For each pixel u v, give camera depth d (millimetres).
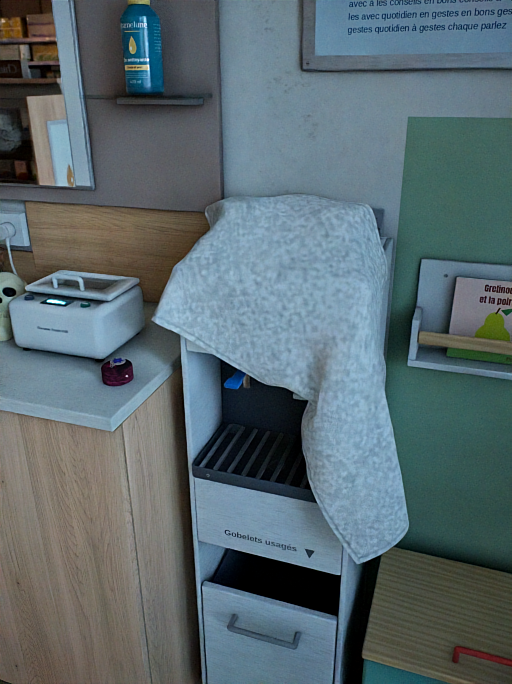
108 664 1213
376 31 1035
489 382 1227
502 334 1139
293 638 1232
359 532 1009
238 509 1146
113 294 1116
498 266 1122
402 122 1091
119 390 1015
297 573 1550
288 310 935
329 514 1011
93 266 1424
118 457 975
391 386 1303
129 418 986
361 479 970
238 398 1229
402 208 1150
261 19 1101
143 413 1031
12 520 1132
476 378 1233
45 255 1458
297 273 922
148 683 1206
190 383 1079
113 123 1252
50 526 1102
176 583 1274
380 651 1161
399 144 1107
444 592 1292
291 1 1073
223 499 1149
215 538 1196
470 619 1227
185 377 1065
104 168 1299
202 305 987
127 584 1094
